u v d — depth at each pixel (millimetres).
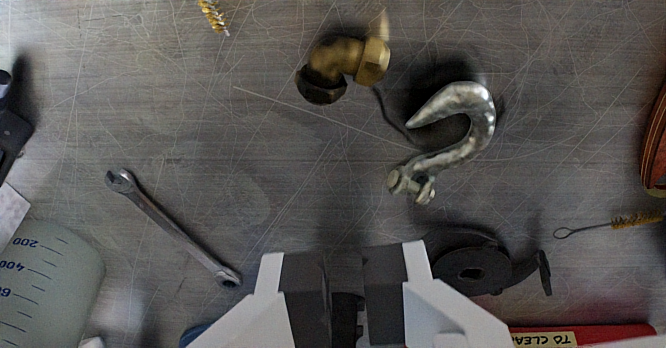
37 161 375
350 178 368
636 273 428
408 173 340
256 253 434
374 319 112
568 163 346
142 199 387
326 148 350
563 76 300
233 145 353
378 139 342
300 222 403
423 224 397
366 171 362
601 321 483
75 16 289
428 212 387
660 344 72
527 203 375
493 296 459
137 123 344
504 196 371
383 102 322
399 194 345
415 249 117
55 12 288
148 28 294
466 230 388
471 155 325
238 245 428
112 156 367
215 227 414
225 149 356
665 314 472
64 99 333
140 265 459
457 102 300
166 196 393
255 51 302
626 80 298
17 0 283
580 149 337
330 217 397
